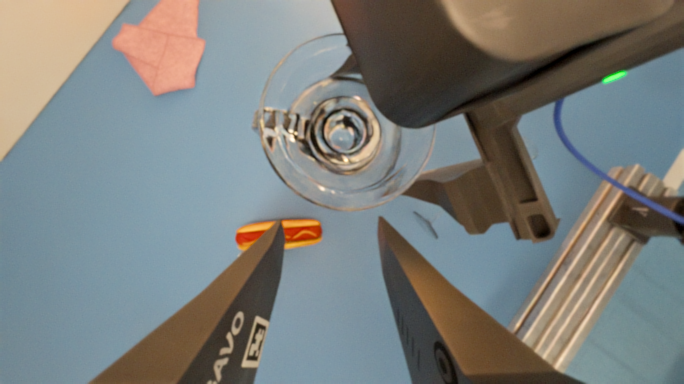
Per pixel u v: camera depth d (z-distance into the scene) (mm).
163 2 452
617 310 1234
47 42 396
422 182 138
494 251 430
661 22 65
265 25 453
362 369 419
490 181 113
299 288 426
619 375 1216
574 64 78
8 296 424
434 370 54
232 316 58
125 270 427
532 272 429
